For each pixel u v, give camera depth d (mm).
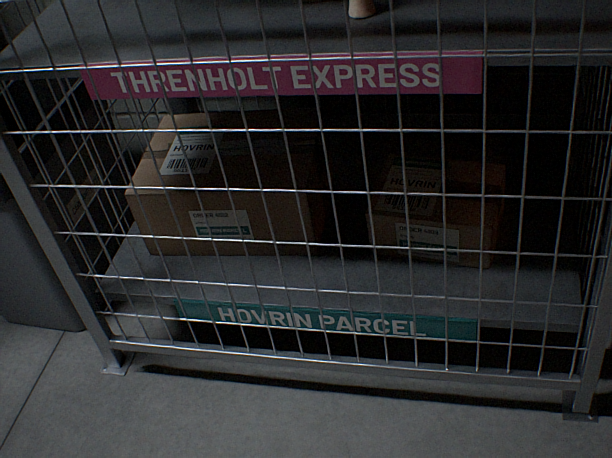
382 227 1204
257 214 1229
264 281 1253
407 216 932
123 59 926
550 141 1416
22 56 992
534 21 706
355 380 1305
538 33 806
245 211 1227
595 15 818
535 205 1285
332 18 914
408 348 1340
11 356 1487
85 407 1356
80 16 1065
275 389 1319
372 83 852
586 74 1253
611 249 881
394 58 774
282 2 977
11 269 1384
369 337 1375
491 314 1116
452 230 1151
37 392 1402
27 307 1482
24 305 1479
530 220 1258
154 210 1263
